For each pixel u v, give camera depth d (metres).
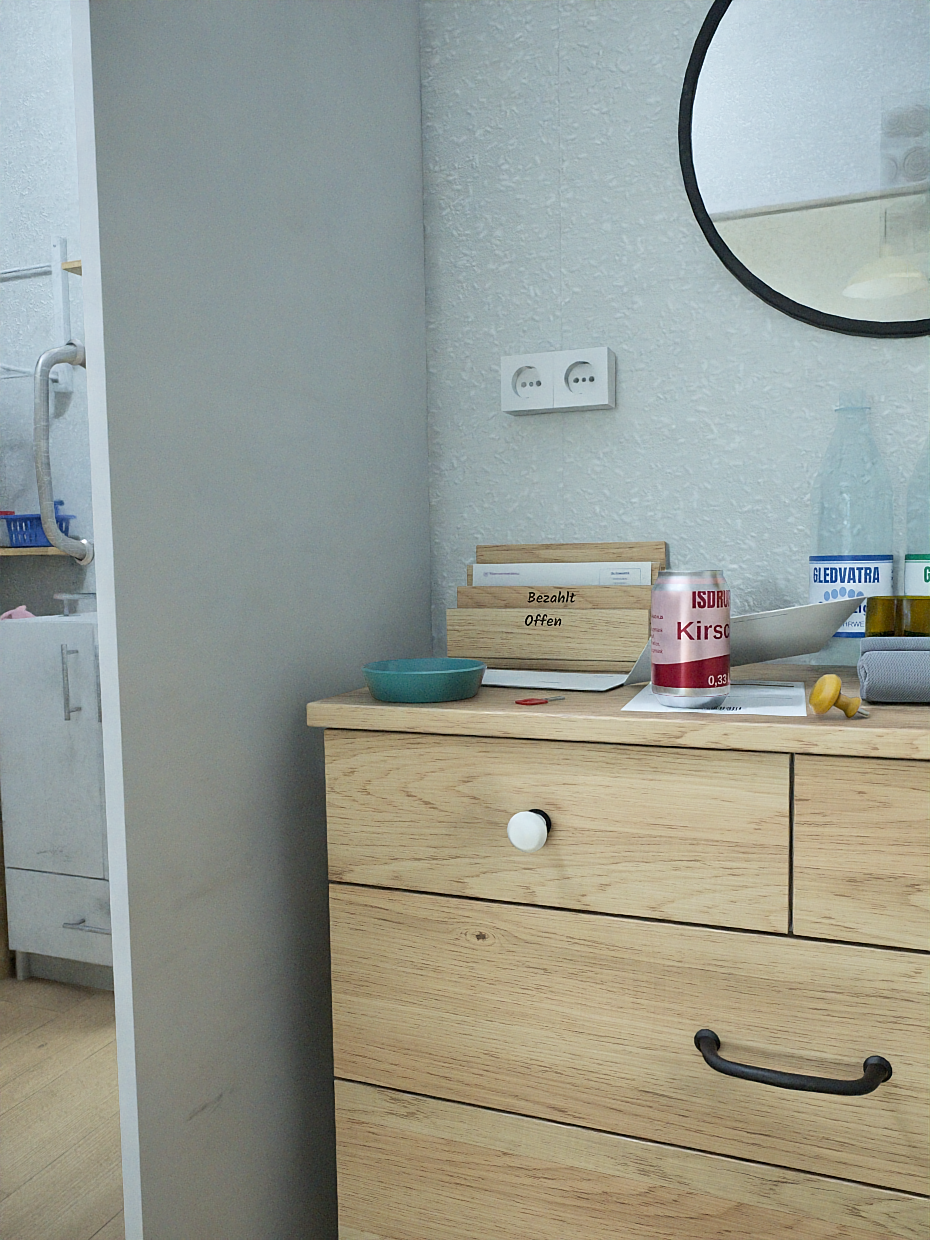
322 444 1.028
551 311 1.212
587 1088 0.838
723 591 0.813
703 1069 0.800
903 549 1.088
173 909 0.809
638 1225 0.830
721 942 0.787
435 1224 0.902
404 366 1.213
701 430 1.158
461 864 0.865
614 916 0.821
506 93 1.212
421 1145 0.901
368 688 0.917
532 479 1.237
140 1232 0.779
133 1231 0.782
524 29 1.198
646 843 0.803
